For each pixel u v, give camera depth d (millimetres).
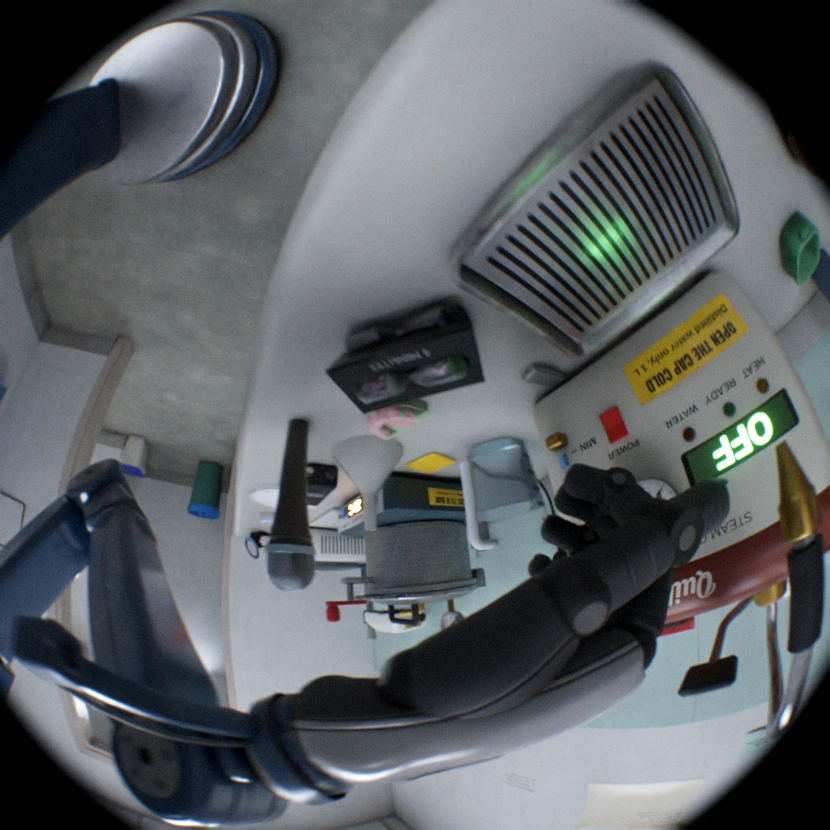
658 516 83
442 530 509
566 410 283
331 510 678
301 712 75
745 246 113
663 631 227
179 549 2306
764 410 106
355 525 551
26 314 522
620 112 61
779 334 189
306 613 1061
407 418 308
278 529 262
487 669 68
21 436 547
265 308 208
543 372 280
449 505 511
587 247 144
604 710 55
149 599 137
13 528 387
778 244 84
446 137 106
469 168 123
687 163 70
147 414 1688
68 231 464
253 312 1161
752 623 157
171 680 89
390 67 69
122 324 1002
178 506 2494
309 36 253
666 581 80
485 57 60
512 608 82
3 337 379
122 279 803
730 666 58
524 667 66
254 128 489
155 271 842
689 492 85
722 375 143
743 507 114
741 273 141
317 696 84
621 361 233
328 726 68
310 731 67
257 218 794
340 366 193
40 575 127
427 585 446
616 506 128
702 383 159
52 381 739
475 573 563
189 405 1676
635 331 237
